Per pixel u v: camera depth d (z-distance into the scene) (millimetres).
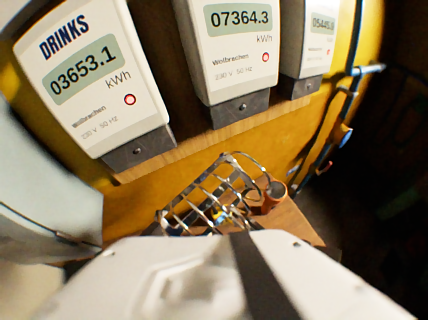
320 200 1096
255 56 145
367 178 1050
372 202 873
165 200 400
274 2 100
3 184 58
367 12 169
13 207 65
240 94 178
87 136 127
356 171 1152
